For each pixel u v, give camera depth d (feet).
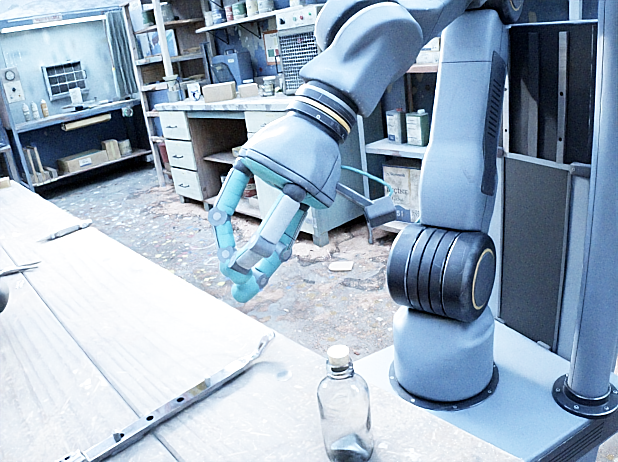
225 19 12.360
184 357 1.772
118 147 17.935
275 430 1.374
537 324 2.434
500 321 2.666
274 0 11.368
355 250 9.314
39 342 1.990
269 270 1.519
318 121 1.347
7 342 2.019
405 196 8.818
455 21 2.032
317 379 1.565
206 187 12.464
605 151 1.584
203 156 12.217
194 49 13.759
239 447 1.327
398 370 2.267
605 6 1.429
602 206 1.654
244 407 1.482
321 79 1.357
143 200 14.697
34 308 2.302
